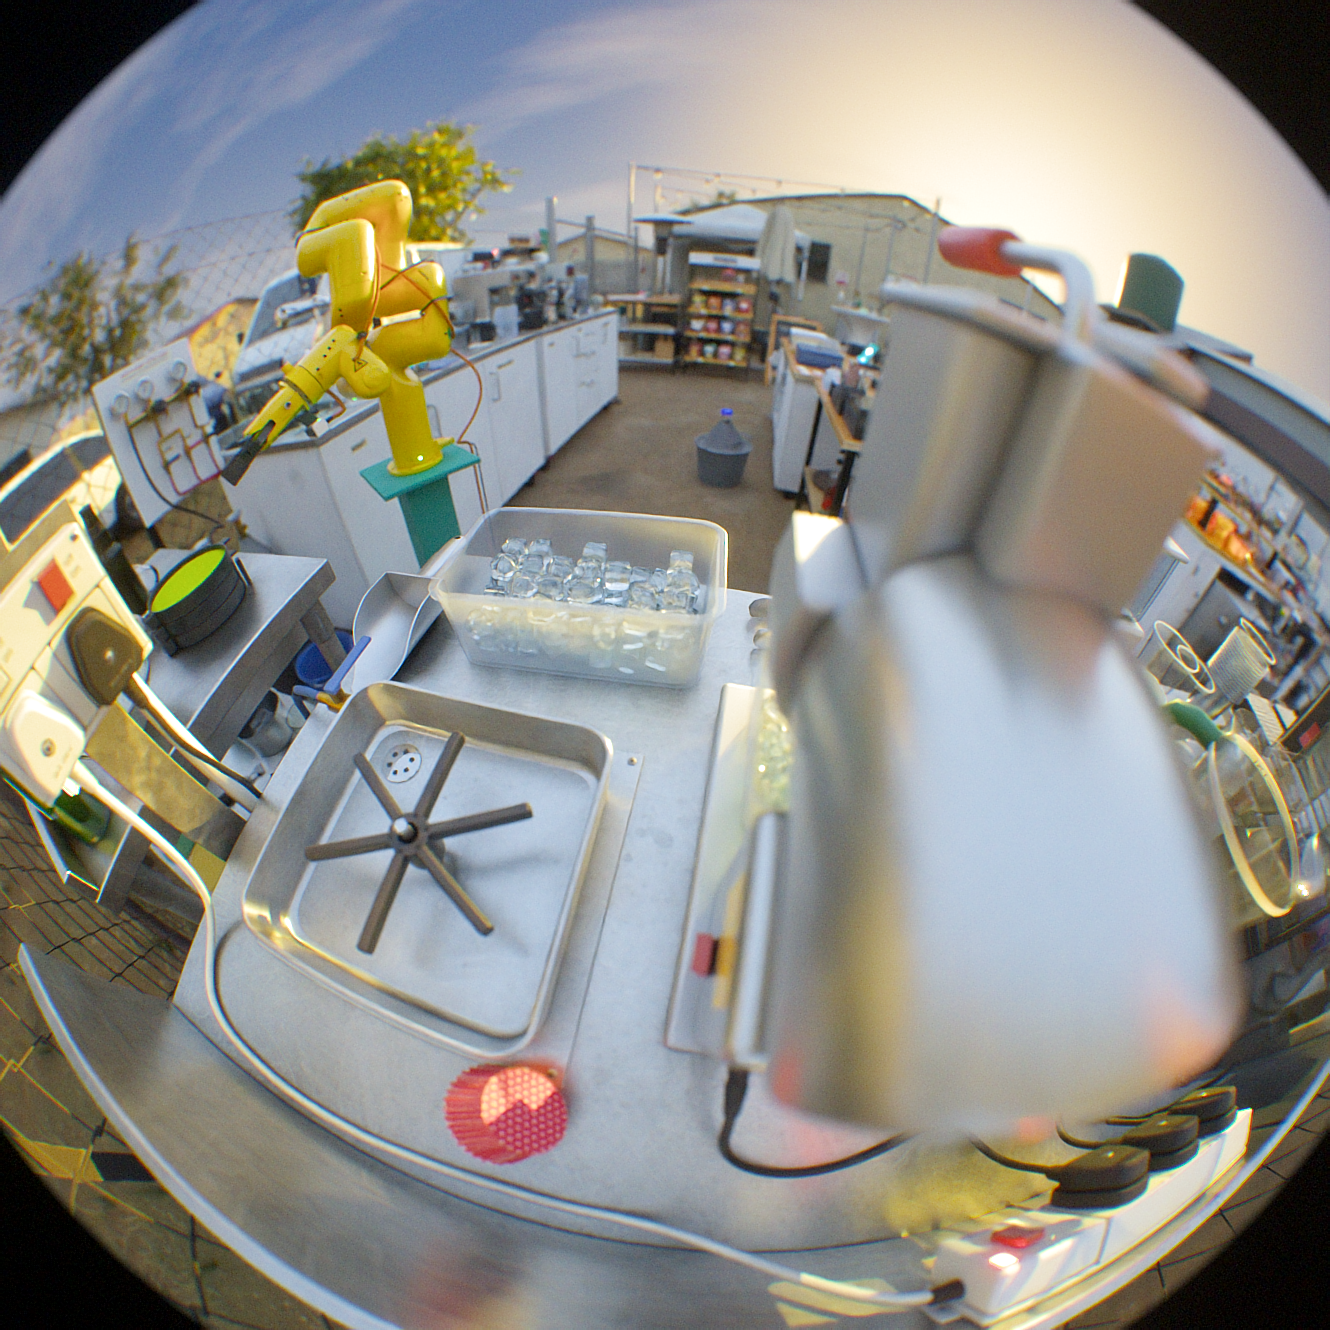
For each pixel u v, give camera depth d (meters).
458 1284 0.054
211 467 0.915
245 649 0.422
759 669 0.464
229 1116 0.092
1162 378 0.051
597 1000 0.255
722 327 4.213
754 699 0.399
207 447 0.854
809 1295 0.067
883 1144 0.172
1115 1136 0.108
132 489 0.641
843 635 0.142
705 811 0.329
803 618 0.164
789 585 0.179
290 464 0.978
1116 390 0.060
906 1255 0.086
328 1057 0.189
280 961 0.229
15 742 0.065
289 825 0.266
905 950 0.070
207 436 0.827
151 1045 0.092
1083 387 0.064
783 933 0.116
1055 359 0.071
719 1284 0.085
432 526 0.919
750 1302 0.067
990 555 0.109
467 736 0.377
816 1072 0.067
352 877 0.283
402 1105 0.180
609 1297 0.069
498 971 0.254
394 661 0.444
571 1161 0.172
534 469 2.368
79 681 0.123
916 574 0.128
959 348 0.089
